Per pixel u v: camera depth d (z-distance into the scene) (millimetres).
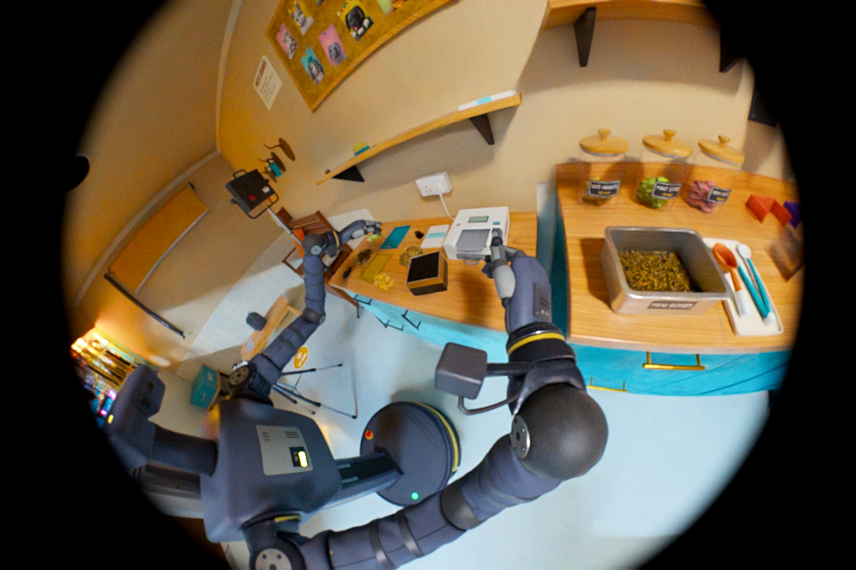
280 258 2272
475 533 374
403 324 1055
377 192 997
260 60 474
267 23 318
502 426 744
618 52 197
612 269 247
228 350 1577
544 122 440
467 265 643
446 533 119
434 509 156
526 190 648
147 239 768
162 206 887
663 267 217
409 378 1132
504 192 698
